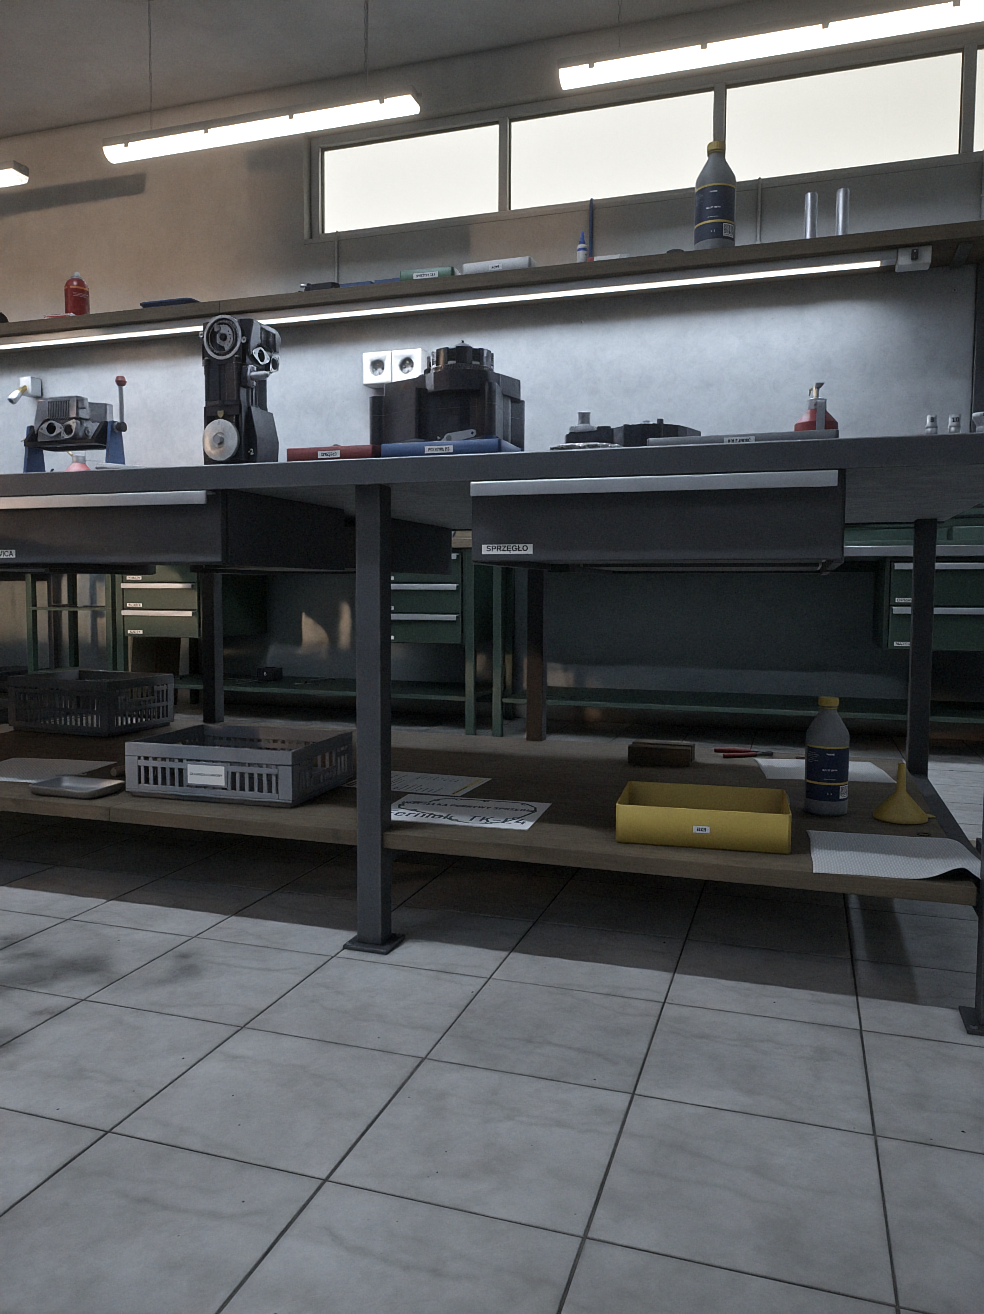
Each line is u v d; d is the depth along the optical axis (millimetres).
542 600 2829
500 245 4893
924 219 4274
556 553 1604
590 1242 986
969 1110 1241
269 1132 1183
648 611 4773
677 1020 1497
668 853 1645
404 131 5097
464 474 1618
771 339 2052
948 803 3042
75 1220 1017
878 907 2037
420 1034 1445
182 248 5482
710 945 1814
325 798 2063
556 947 1800
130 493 1825
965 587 3685
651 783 1905
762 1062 1365
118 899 2065
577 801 2046
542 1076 1322
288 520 2032
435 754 2620
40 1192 1063
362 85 5074
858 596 4460
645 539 1556
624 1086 1297
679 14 4542
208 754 2006
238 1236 993
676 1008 1540
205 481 1779
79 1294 910
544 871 2286
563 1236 995
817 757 1919
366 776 1770
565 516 1595
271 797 1970
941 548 3686
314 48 4843
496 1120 1212
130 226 5583
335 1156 1134
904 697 4425
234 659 5546
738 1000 1571
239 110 5312
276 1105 1245
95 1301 901
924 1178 1097
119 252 5618
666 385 2128
